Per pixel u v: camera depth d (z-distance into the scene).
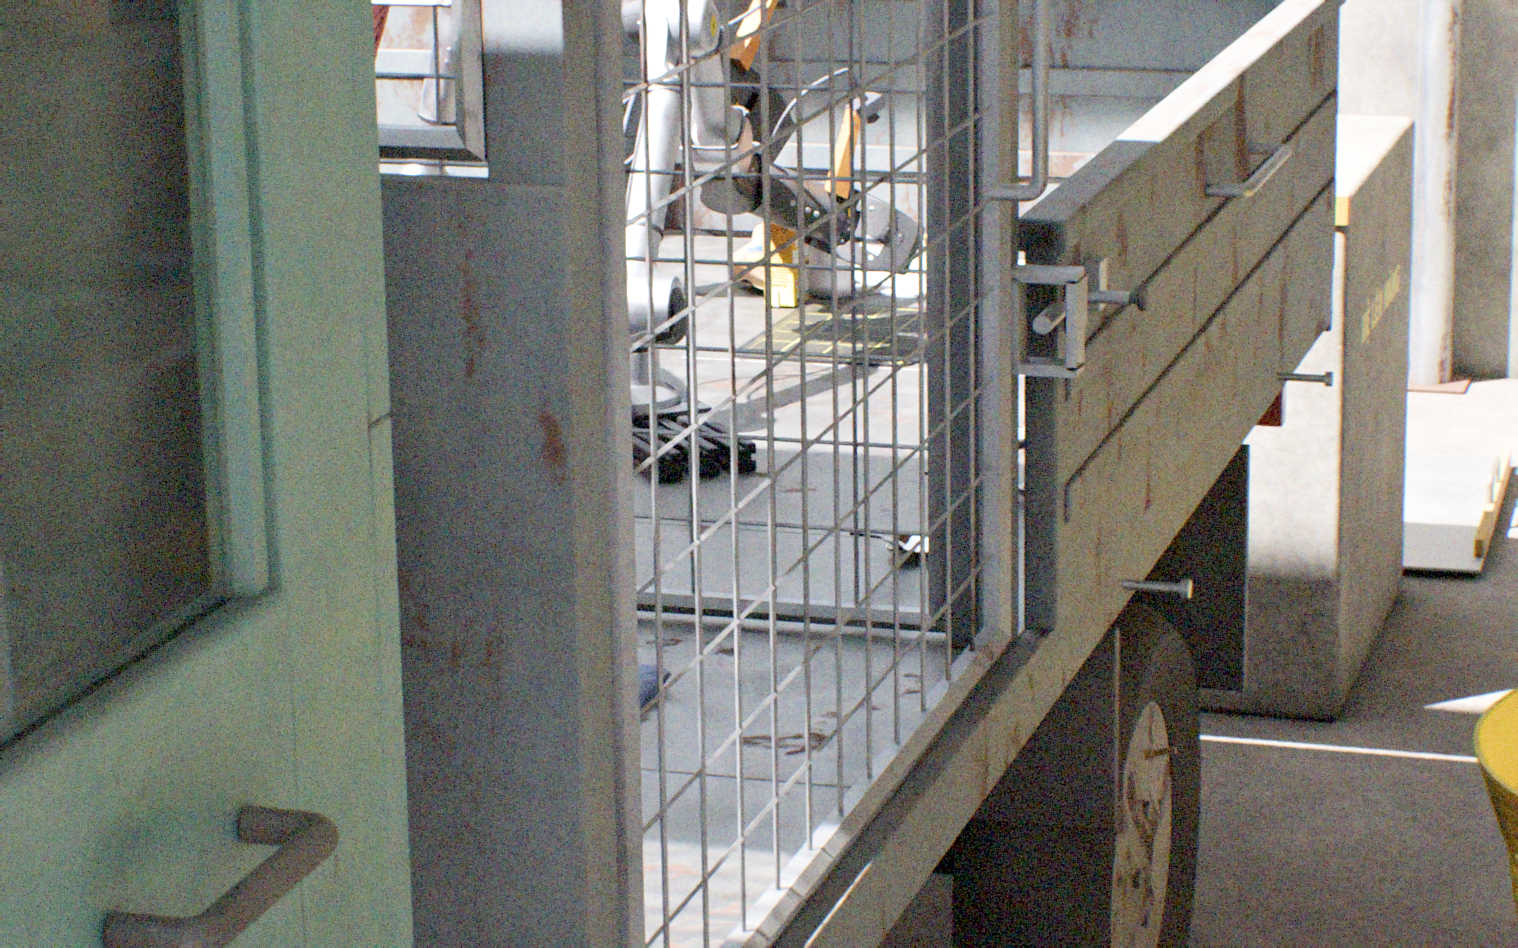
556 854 2.219
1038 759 3.746
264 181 1.776
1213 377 3.943
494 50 2.110
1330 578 5.386
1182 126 3.652
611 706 2.240
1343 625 5.440
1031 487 3.248
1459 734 5.380
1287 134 4.311
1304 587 5.401
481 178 2.145
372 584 1.929
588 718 2.202
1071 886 3.889
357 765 1.924
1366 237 5.431
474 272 2.142
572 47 2.108
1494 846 4.942
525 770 2.211
